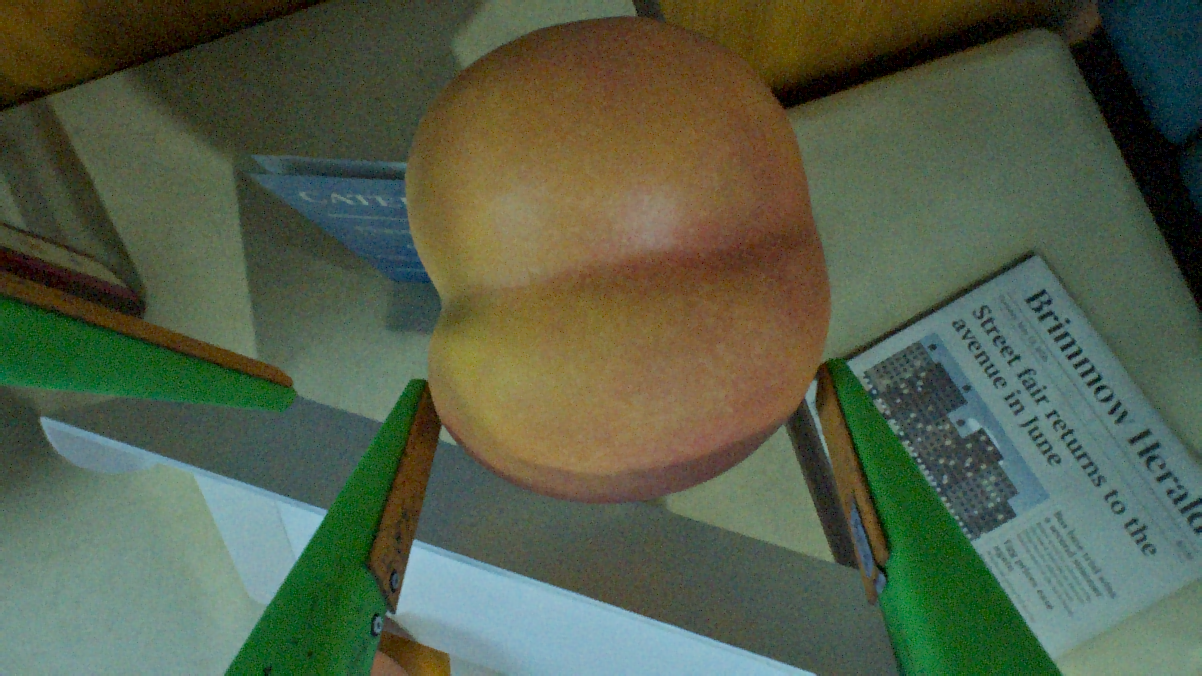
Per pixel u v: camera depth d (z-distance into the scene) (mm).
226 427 196
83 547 420
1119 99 804
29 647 413
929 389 659
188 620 407
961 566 104
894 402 660
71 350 90
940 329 668
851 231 700
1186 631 611
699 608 164
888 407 660
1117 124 799
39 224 462
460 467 209
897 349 668
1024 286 668
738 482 391
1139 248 677
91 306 97
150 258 450
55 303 89
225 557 411
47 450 433
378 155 448
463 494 192
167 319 441
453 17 460
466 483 199
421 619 313
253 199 451
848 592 191
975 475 642
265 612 110
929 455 649
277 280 439
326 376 425
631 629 265
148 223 455
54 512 426
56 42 452
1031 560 625
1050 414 645
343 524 121
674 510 392
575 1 454
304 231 443
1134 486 628
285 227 445
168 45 480
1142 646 612
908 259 690
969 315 668
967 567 104
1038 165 697
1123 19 661
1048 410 646
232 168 456
